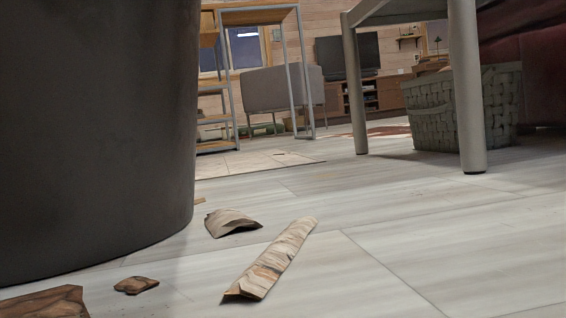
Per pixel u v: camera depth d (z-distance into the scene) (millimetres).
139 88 595
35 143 515
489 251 451
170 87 653
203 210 897
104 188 576
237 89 6282
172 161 679
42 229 538
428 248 485
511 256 429
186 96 707
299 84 4240
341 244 541
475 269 409
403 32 6612
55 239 548
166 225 681
